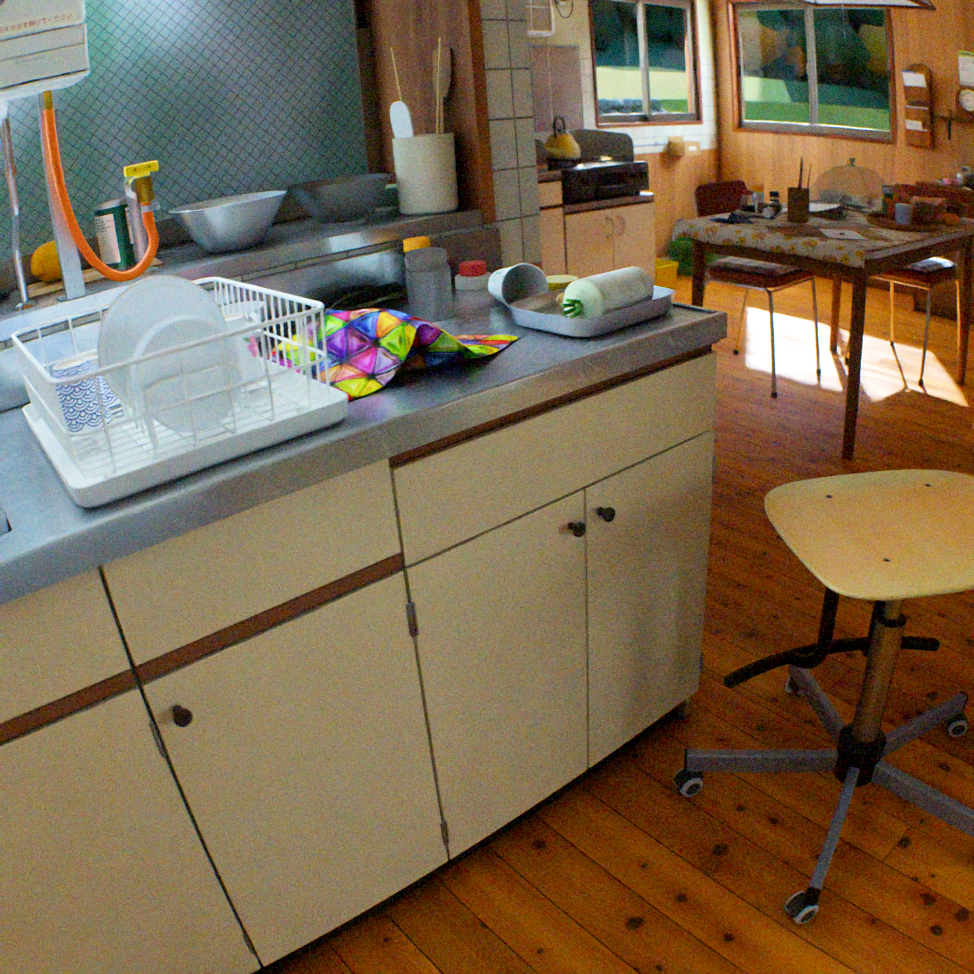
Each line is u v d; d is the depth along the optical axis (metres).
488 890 1.249
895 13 3.917
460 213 1.520
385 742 1.059
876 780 1.275
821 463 2.575
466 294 1.455
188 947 0.945
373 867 1.120
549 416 1.069
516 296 1.379
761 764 1.346
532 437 1.061
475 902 1.228
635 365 1.120
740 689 1.644
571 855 1.303
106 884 0.841
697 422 1.279
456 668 1.101
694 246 2.795
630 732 1.435
